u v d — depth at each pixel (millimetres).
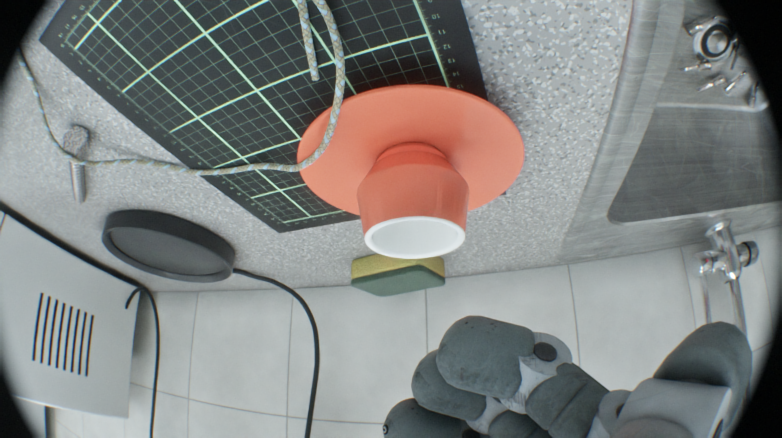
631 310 406
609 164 249
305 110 211
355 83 192
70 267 419
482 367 85
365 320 505
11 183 256
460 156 230
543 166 264
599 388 72
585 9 136
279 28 155
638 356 377
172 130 218
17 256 313
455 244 221
